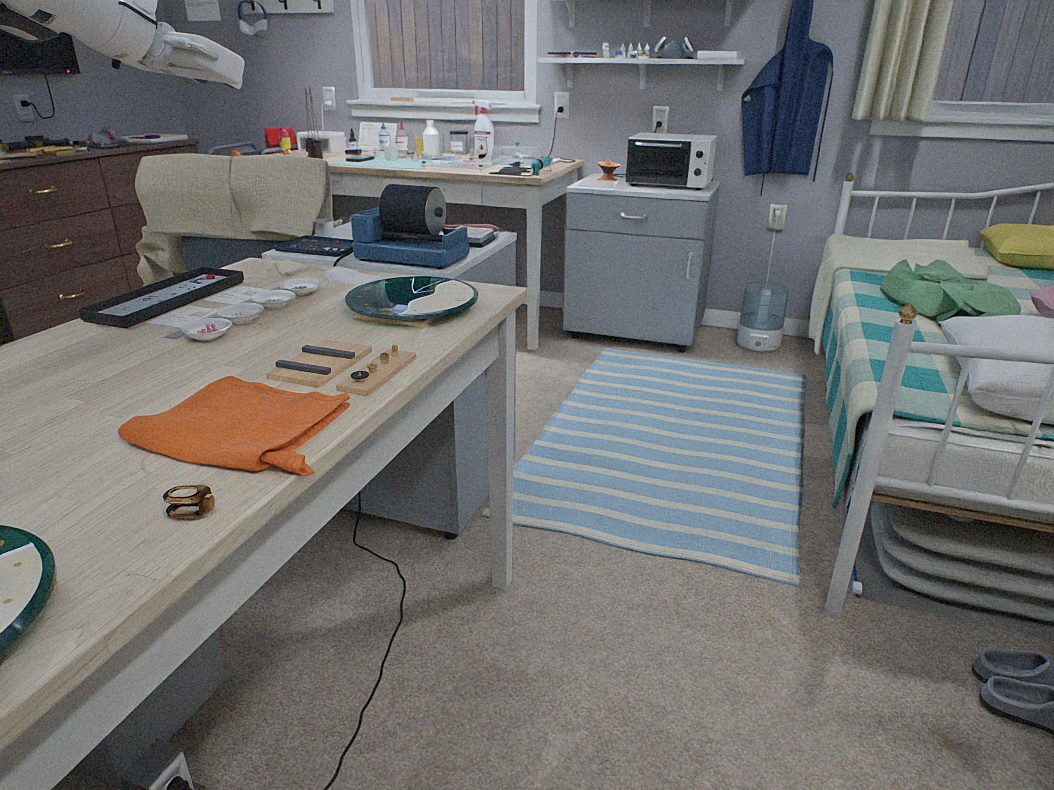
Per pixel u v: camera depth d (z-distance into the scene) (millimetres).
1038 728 1384
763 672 1512
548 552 1877
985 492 1469
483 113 3358
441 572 1800
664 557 1861
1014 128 2764
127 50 888
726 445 2397
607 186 2993
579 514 2026
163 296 1364
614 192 2945
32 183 2811
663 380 2882
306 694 1451
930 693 1464
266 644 1574
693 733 1373
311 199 2110
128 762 1261
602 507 2058
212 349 1138
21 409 939
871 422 1470
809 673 1510
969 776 1293
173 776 1173
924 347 1372
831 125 2981
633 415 2595
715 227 3309
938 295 2091
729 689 1470
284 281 1418
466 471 1843
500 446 1567
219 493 761
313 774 1288
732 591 1743
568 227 3074
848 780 1284
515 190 2926
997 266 2635
